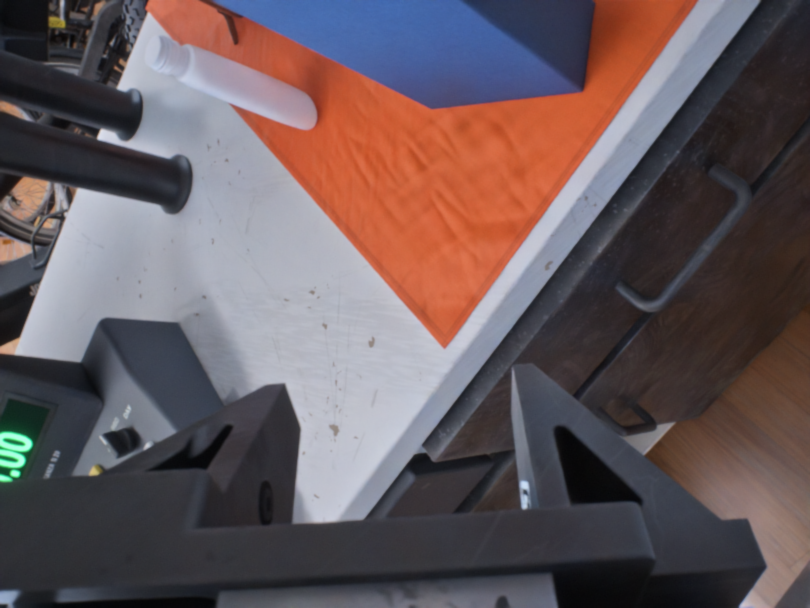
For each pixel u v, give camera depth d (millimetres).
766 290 694
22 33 916
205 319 614
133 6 1004
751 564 94
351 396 477
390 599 74
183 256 650
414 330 442
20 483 88
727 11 331
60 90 673
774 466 967
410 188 453
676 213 426
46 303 882
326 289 504
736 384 1012
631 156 372
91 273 792
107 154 591
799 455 947
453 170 429
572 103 375
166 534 81
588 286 422
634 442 1005
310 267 519
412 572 74
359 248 482
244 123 597
